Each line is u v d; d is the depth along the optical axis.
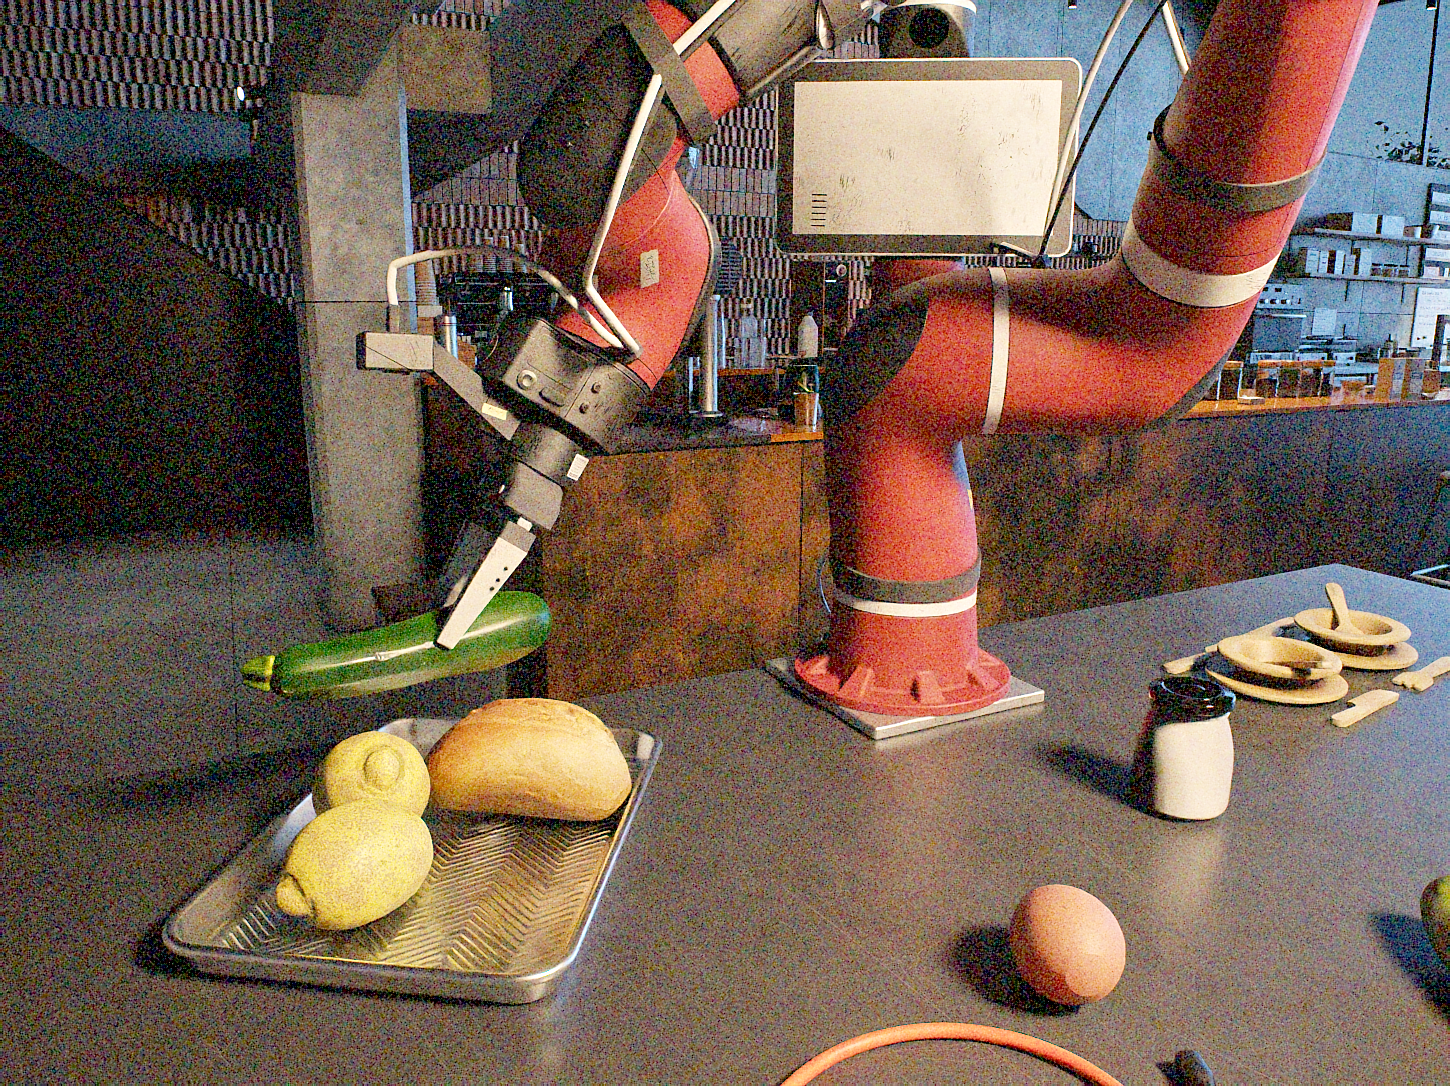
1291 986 0.550
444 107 4.046
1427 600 1.299
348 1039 0.509
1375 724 0.905
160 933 0.592
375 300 3.683
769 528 2.702
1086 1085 0.481
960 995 0.548
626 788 0.726
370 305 3.679
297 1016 0.525
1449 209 7.371
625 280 0.634
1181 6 10.941
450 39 3.984
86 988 0.540
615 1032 0.518
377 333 0.607
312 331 3.623
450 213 8.100
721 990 0.552
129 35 6.872
